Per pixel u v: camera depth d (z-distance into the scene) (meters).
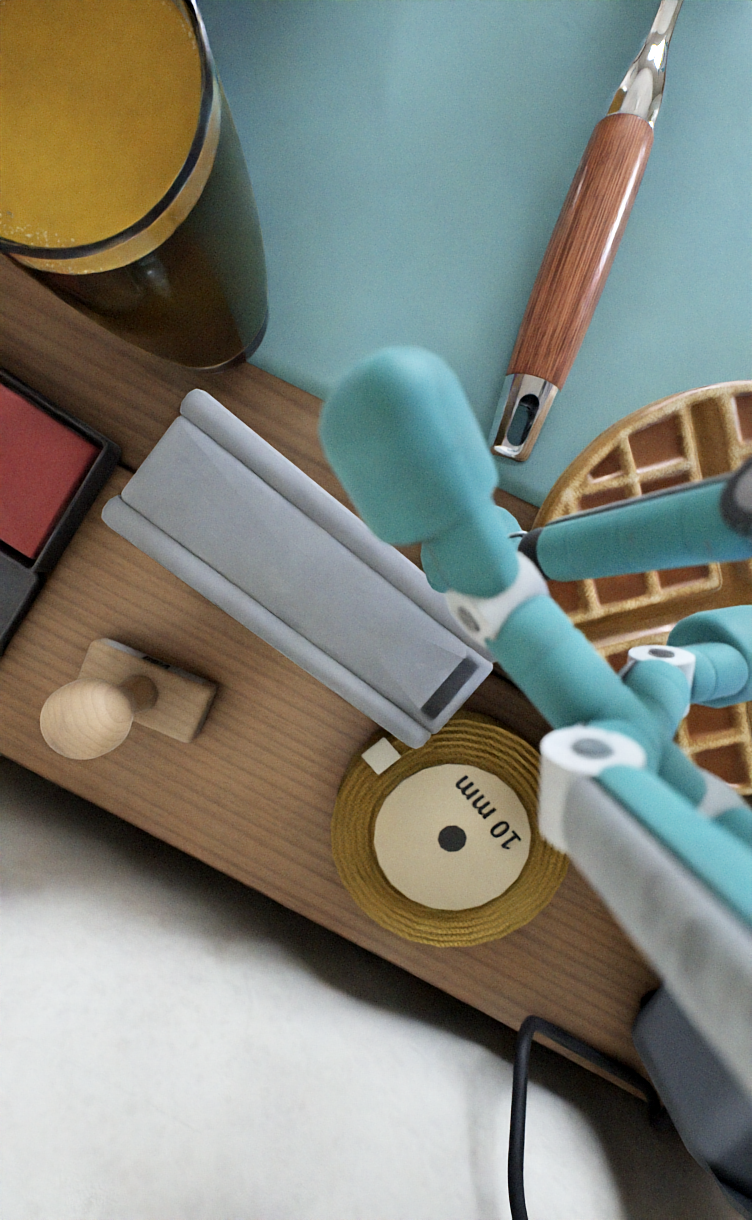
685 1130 0.226
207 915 0.287
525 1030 0.254
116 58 0.141
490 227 0.244
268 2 0.236
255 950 0.282
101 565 0.268
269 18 0.237
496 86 0.237
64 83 0.143
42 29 0.141
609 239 0.217
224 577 0.195
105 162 0.144
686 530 0.092
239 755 0.277
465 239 0.245
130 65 0.142
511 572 0.089
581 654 0.090
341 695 0.210
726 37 0.232
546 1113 0.283
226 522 0.190
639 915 0.058
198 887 0.302
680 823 0.061
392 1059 0.264
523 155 0.240
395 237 0.246
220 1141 0.194
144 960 0.244
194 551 0.192
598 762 0.075
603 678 0.089
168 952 0.254
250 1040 0.235
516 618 0.090
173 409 0.258
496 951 0.285
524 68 0.236
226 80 0.241
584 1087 0.315
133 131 0.143
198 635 0.271
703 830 0.059
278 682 0.272
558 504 0.219
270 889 0.285
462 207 0.243
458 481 0.080
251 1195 0.184
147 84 0.142
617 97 0.212
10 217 0.147
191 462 0.184
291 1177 0.195
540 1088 0.297
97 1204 0.162
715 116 0.236
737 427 0.214
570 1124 0.285
